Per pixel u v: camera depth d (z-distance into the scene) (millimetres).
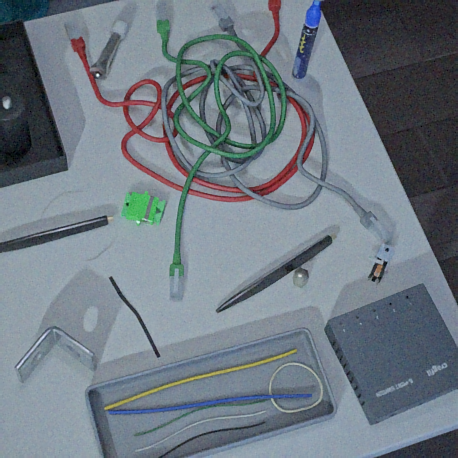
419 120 1902
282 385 929
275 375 933
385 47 1965
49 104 1006
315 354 933
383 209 1019
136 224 990
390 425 926
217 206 1005
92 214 990
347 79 1082
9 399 907
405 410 925
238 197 1006
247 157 1031
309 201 1010
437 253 1788
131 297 958
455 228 1811
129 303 954
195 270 975
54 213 987
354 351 926
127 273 968
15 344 929
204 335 948
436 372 924
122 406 909
